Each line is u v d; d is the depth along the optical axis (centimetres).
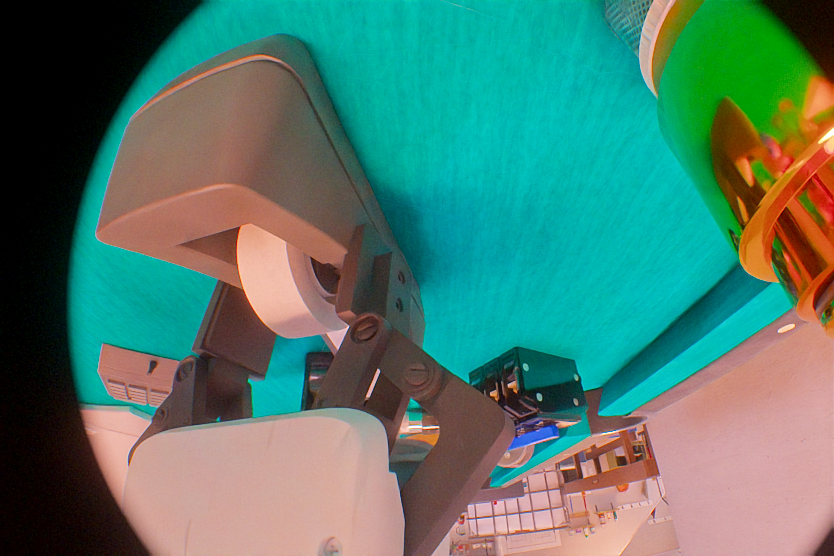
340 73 11.2
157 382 26.7
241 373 13.4
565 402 32.7
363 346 10.0
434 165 14.9
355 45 10.5
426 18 10.1
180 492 8.1
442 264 20.8
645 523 752.8
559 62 11.7
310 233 10.4
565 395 33.2
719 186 5.5
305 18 9.5
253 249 11.4
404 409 11.5
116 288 18.7
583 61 11.7
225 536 7.0
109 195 7.6
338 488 7.2
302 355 29.1
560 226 19.1
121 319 21.5
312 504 7.1
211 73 8.5
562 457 79.4
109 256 16.4
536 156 15.1
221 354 12.6
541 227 19.0
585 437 57.5
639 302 27.6
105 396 33.5
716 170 5.5
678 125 6.3
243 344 13.6
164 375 27.0
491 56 11.3
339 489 7.2
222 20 9.0
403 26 10.2
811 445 110.8
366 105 12.3
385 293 11.6
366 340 10.2
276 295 11.6
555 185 16.6
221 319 12.8
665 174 16.6
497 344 31.5
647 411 44.8
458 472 8.2
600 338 32.9
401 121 13.0
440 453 8.5
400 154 14.3
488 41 10.9
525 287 23.9
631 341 34.5
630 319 30.1
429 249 19.5
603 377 43.6
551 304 26.3
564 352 34.9
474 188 16.2
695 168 6.2
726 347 27.4
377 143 13.7
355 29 10.1
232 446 8.5
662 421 202.5
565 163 15.6
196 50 9.5
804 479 112.2
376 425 8.3
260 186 7.8
